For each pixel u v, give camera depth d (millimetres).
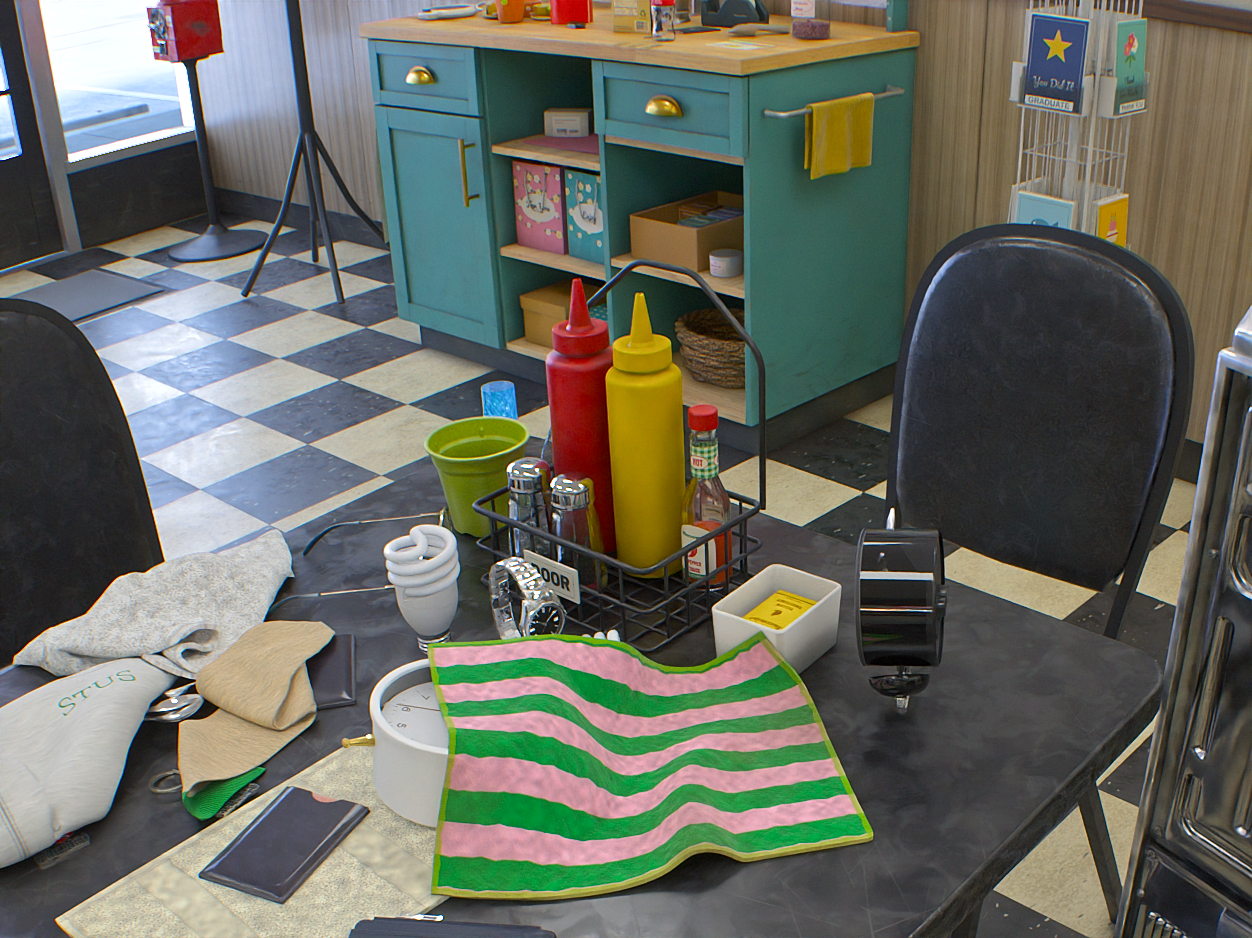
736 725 990
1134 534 1546
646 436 1071
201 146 4420
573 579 1072
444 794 845
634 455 1081
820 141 2745
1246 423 1304
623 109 2819
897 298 3306
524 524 1085
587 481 1078
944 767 964
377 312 3995
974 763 968
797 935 827
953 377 1603
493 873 848
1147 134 2745
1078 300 1484
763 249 2847
